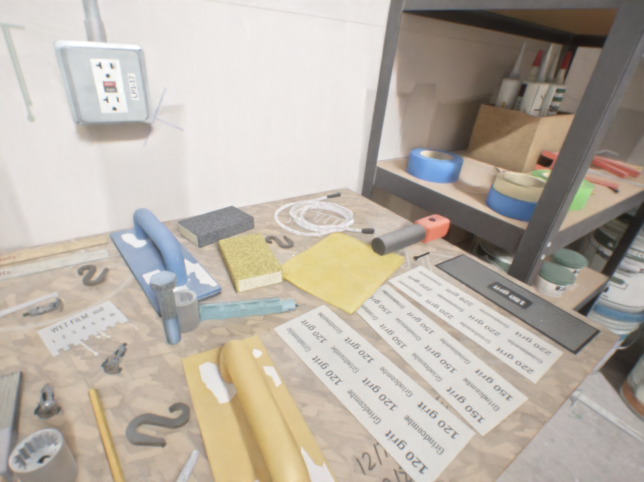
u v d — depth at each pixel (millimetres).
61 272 490
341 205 783
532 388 384
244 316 442
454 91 972
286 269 530
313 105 726
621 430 1302
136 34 499
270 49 621
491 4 564
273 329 429
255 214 706
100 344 386
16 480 264
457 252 640
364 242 643
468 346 432
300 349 403
